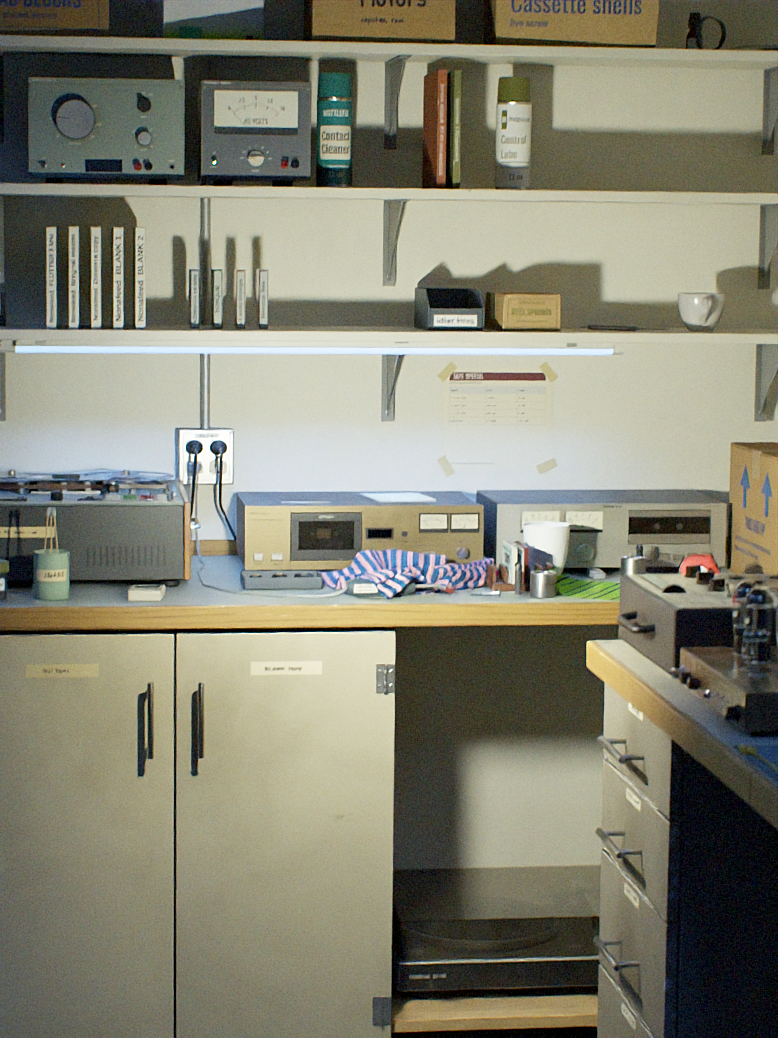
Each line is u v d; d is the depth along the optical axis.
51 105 4.432
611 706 3.743
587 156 4.782
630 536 4.538
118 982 4.184
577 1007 4.366
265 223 4.719
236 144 4.482
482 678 4.879
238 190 4.447
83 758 4.131
